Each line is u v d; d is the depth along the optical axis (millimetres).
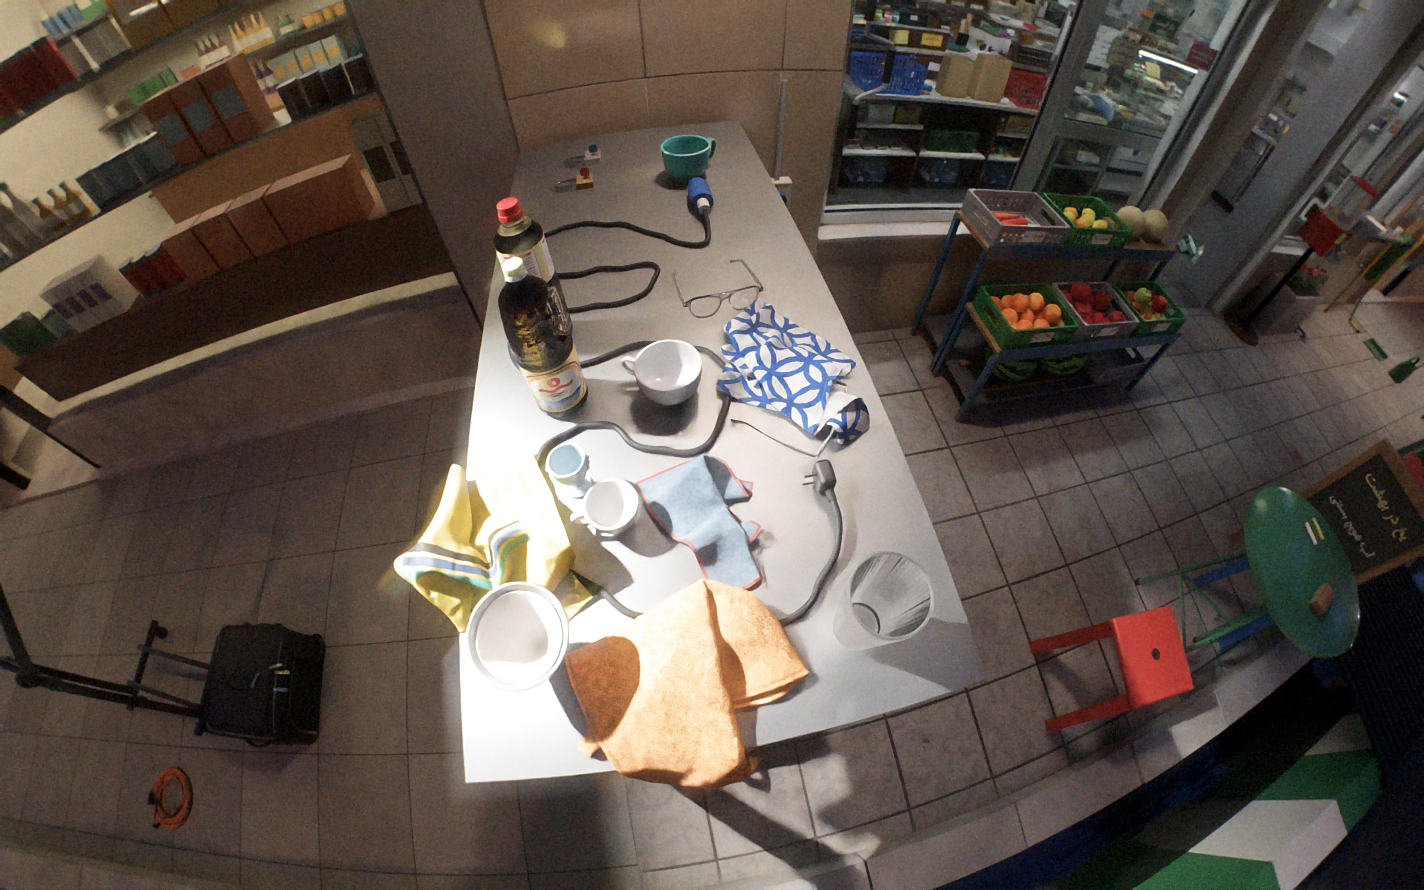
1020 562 1726
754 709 534
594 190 1094
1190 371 2299
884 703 534
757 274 920
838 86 1316
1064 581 1679
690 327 843
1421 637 1228
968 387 2019
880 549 637
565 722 520
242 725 1125
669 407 754
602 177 1128
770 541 643
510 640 523
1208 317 2593
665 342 746
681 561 628
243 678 1187
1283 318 2395
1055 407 2121
